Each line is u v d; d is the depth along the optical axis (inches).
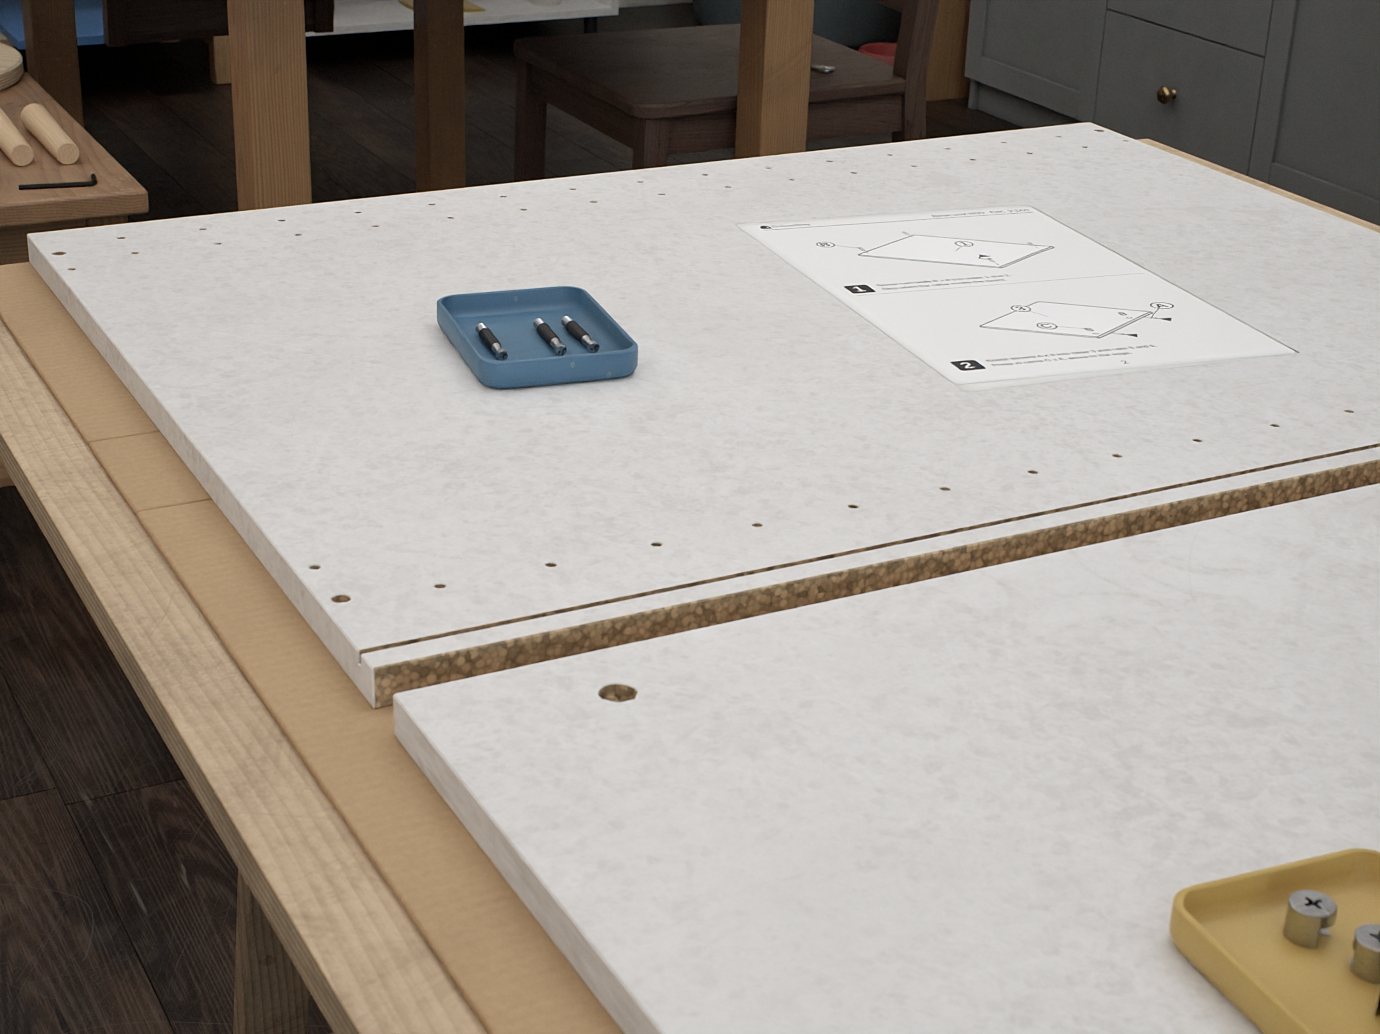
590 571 35.42
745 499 38.32
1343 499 39.30
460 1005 26.24
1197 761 30.53
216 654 34.15
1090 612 34.72
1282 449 41.41
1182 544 37.24
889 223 54.25
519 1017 25.83
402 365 43.83
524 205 54.60
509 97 183.63
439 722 30.75
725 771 29.81
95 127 169.62
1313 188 150.00
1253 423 42.61
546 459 39.64
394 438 40.29
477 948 27.06
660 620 34.36
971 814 29.03
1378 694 32.54
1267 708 32.02
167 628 34.89
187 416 40.91
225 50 183.07
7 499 105.01
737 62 118.01
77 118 137.87
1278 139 152.69
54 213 90.67
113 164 95.56
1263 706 32.07
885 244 52.60
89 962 71.62
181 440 40.51
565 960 26.89
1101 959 26.13
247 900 50.44
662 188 56.49
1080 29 170.24
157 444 41.42
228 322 45.80
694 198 55.74
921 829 28.64
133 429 42.06
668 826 28.48
